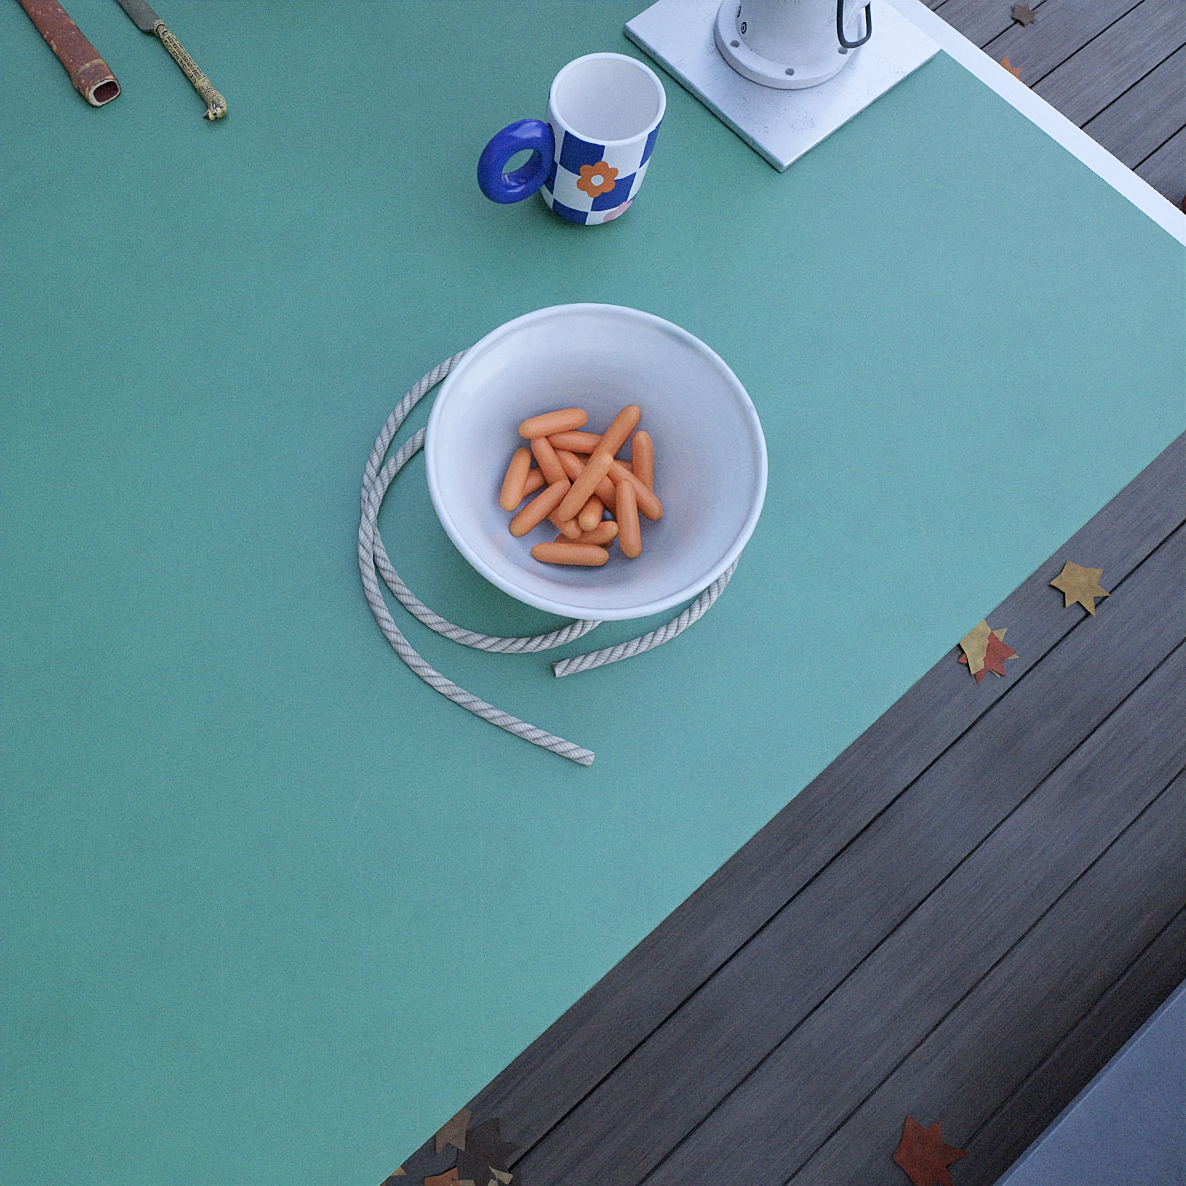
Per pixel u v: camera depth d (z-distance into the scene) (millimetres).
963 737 1250
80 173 616
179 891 482
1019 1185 883
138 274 592
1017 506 542
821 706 508
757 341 575
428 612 515
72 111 631
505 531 478
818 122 613
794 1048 1138
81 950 474
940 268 590
